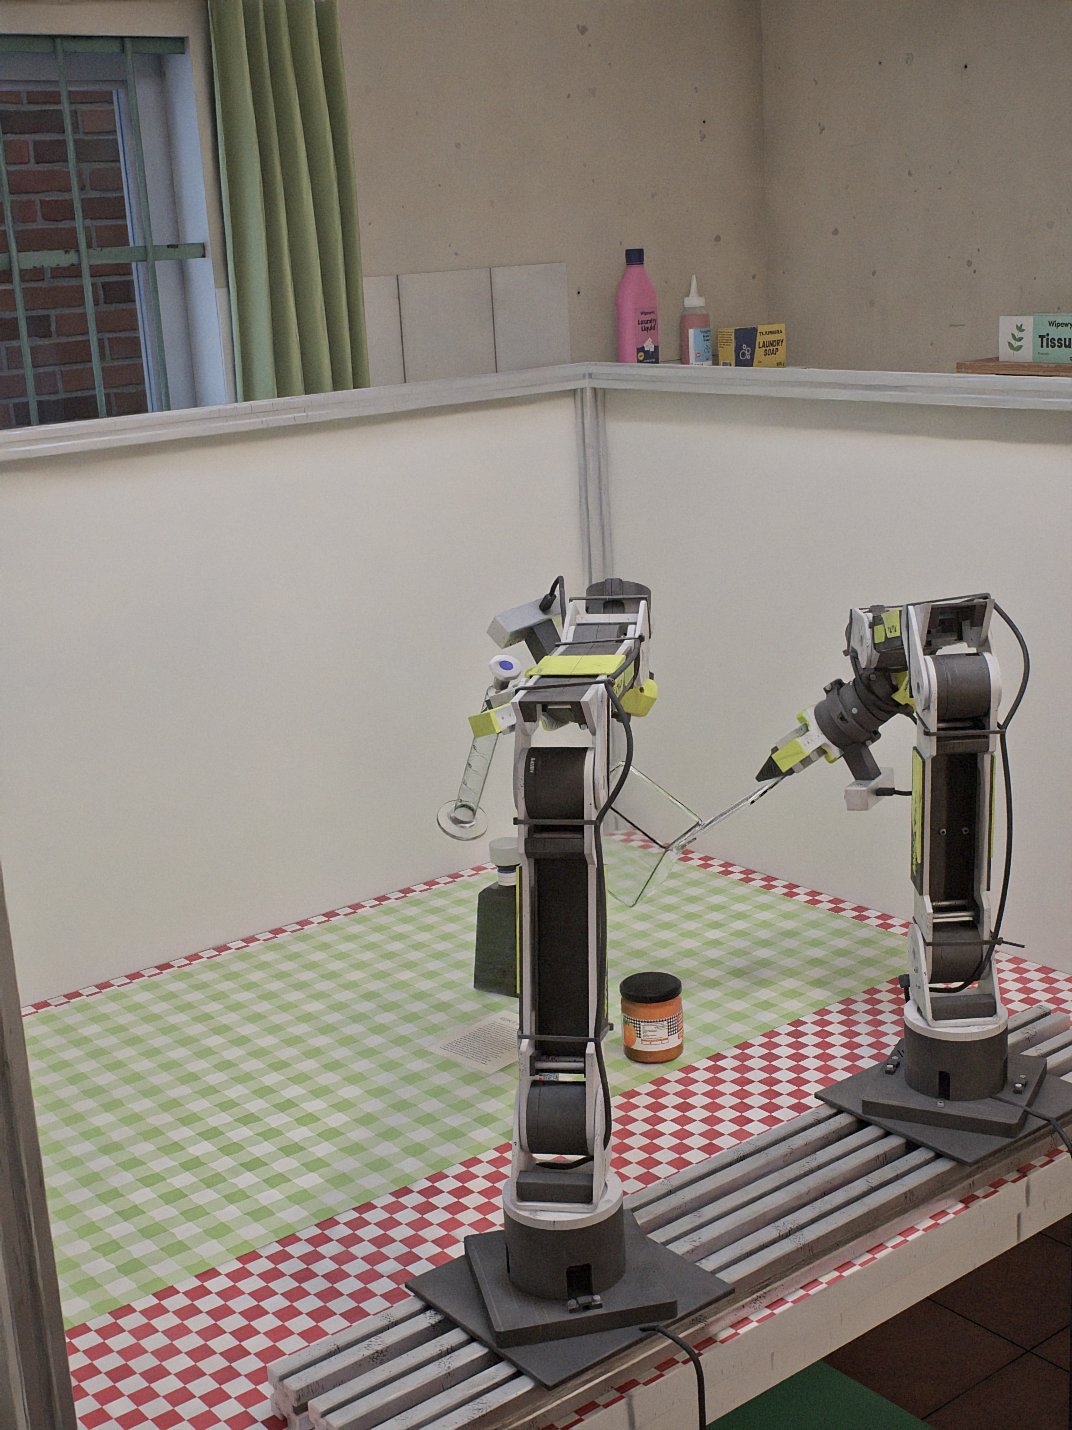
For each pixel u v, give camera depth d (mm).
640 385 2436
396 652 2437
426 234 3231
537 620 1782
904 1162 1643
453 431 2433
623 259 3513
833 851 2374
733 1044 1984
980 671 1620
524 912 1453
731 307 3705
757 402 2316
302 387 3001
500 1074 1946
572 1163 1459
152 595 2205
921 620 1636
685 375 2365
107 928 2244
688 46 3522
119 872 2241
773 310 3755
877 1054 1944
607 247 3484
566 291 3432
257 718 2323
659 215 3549
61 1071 2015
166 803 2264
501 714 1747
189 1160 1803
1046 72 3154
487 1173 1747
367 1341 1425
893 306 3512
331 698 2386
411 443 2395
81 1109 1923
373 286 3173
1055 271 3219
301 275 3005
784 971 2166
